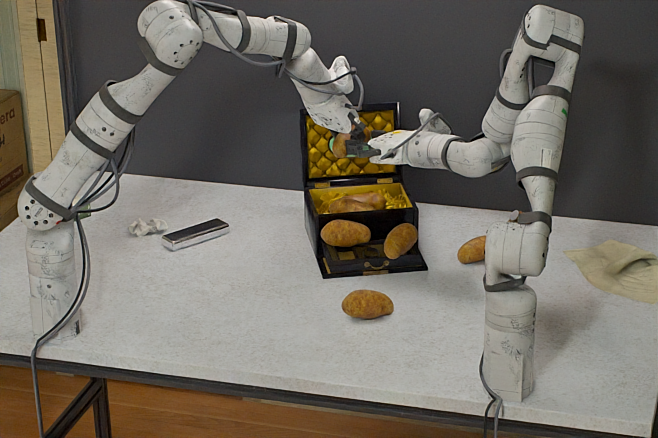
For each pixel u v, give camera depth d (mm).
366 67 3540
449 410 2846
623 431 2767
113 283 3280
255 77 3626
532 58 2885
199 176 3783
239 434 4250
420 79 3517
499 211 3603
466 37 3445
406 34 3479
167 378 3009
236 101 3667
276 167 3715
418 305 3172
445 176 3606
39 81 4144
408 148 3149
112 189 3747
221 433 4255
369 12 3480
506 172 3560
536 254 2684
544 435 2826
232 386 2976
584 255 3378
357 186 3494
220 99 3676
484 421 2787
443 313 3139
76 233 3515
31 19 4069
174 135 3752
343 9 3494
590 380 2887
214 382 2974
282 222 3559
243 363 2960
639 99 3400
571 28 2806
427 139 3125
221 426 4289
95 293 3238
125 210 3631
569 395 2838
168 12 2764
